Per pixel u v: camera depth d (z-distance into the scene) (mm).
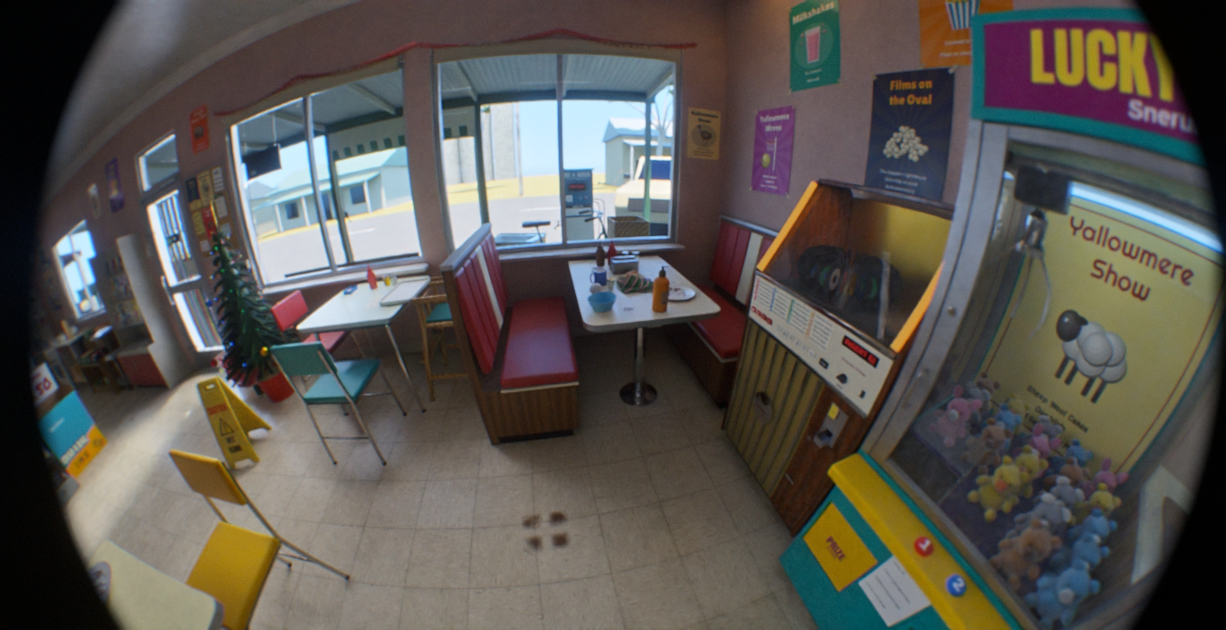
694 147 2347
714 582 990
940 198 862
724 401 1952
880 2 775
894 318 1006
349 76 1416
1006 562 259
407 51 1508
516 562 1057
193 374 1657
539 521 1253
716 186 2537
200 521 626
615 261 2071
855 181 1276
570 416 1684
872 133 1102
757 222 2151
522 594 931
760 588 940
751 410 1433
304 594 645
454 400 1980
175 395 1312
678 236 2659
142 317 1093
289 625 495
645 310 1601
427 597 838
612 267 2109
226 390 1072
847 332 853
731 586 966
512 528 1205
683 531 1221
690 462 1588
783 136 1705
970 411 575
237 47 887
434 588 881
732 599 914
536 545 1141
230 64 929
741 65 1912
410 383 1745
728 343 1834
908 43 756
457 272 1274
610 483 1471
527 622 828
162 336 1315
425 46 1533
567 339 1870
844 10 970
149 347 1123
